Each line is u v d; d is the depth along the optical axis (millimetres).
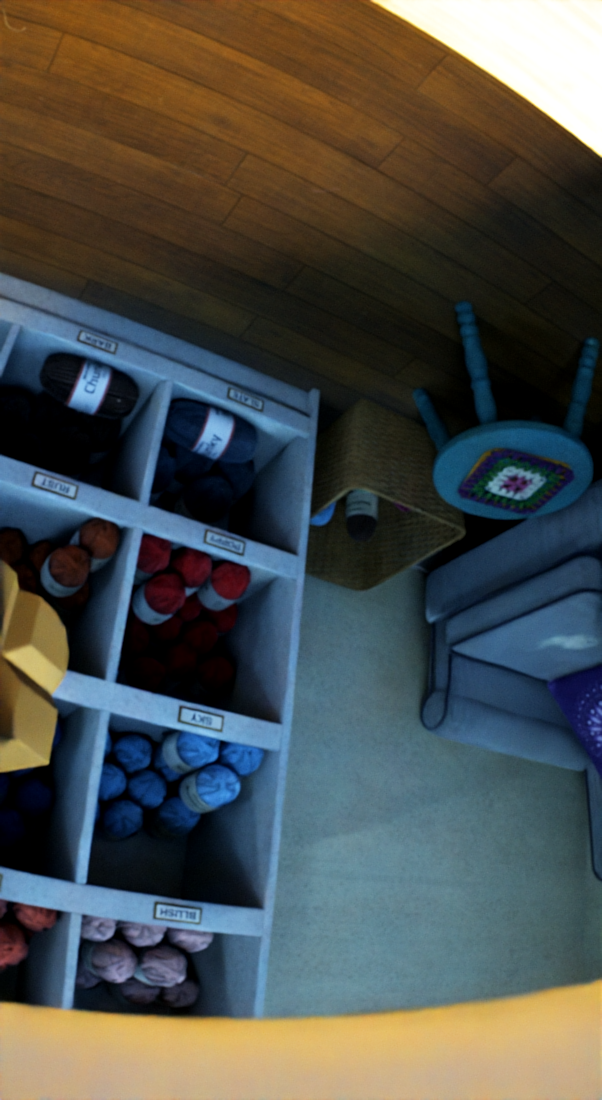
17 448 1375
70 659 1441
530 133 973
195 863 1420
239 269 1312
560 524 1544
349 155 1064
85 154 1086
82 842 1048
